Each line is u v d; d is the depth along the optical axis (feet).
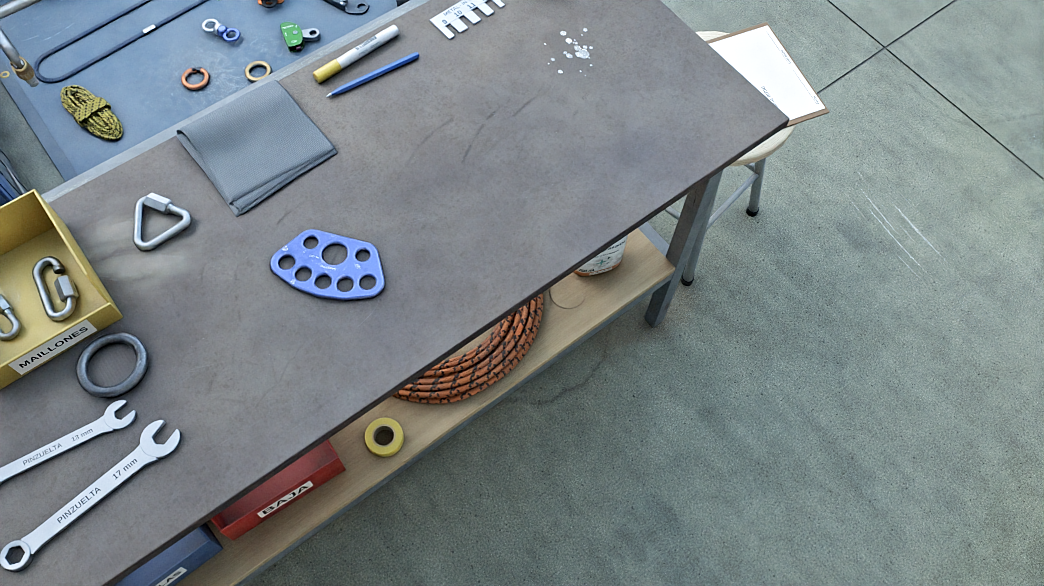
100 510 3.001
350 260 3.432
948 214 6.517
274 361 3.262
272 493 4.563
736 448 5.668
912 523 5.482
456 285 3.424
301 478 4.602
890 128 6.860
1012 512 5.531
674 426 5.723
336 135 3.729
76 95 6.715
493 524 5.408
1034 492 5.592
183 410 3.168
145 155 3.656
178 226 3.460
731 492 5.538
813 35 7.271
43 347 3.157
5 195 5.121
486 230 3.539
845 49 7.212
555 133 3.765
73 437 3.093
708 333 6.028
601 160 3.708
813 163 6.691
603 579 5.280
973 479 5.619
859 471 5.622
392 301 3.386
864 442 5.709
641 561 5.333
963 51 7.236
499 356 4.840
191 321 3.325
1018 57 7.223
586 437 5.673
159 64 6.938
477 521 5.414
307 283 3.382
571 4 4.100
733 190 6.561
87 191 3.570
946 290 6.229
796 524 5.459
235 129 3.655
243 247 3.474
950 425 5.778
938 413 5.813
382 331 3.328
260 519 4.456
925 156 6.749
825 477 5.598
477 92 3.852
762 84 5.239
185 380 3.219
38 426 3.127
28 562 2.904
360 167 3.659
